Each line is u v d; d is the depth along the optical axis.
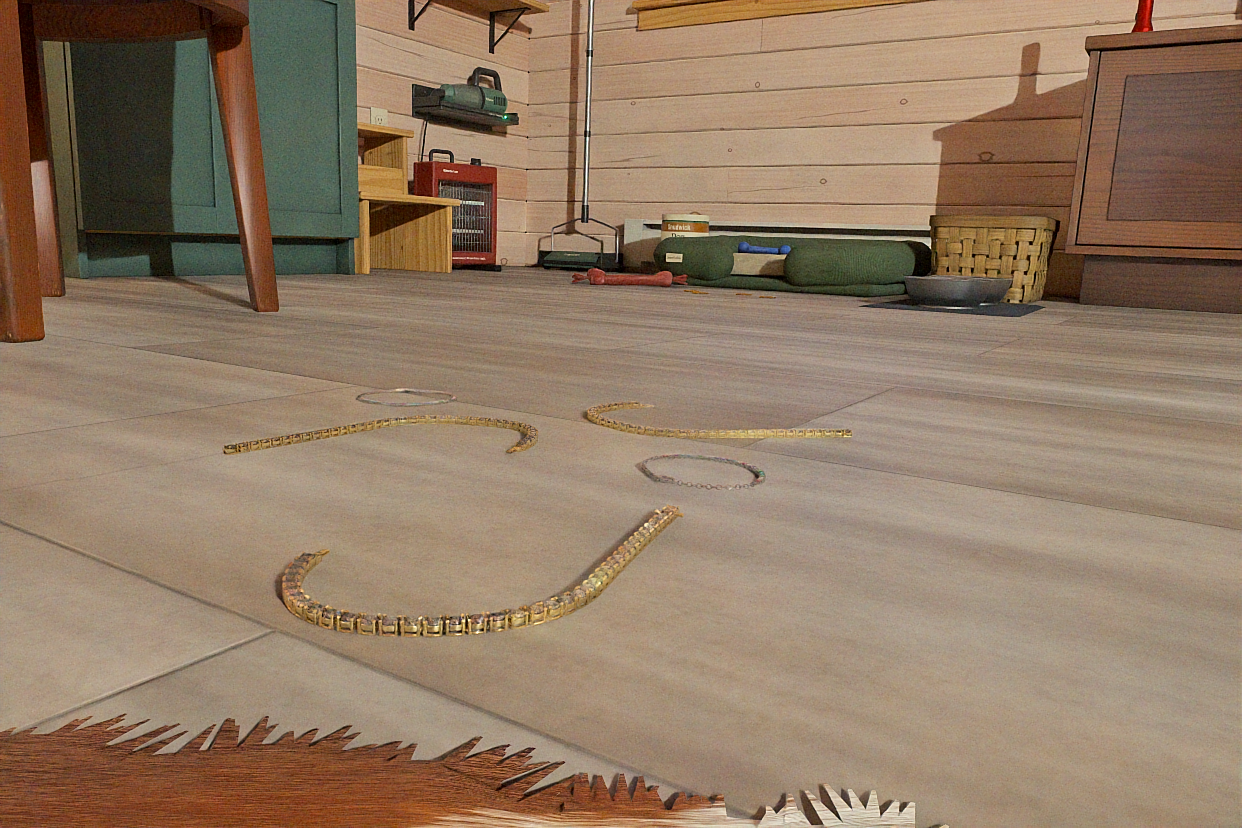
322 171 2.240
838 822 0.177
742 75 3.040
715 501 0.402
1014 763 0.203
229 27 1.145
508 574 0.306
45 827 0.163
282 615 0.267
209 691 0.222
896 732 0.214
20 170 0.815
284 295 1.553
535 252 3.603
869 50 2.808
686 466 0.463
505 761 0.194
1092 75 2.114
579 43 3.361
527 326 1.165
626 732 0.210
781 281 2.317
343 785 0.180
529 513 0.374
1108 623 0.283
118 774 0.181
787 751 0.205
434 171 2.785
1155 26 2.407
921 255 2.362
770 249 2.596
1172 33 2.009
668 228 2.840
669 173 3.237
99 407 0.557
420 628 0.256
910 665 0.249
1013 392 0.755
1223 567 0.339
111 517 0.350
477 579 0.300
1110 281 2.188
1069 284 2.602
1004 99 2.625
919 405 0.673
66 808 0.169
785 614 0.281
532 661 0.244
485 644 0.253
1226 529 0.388
